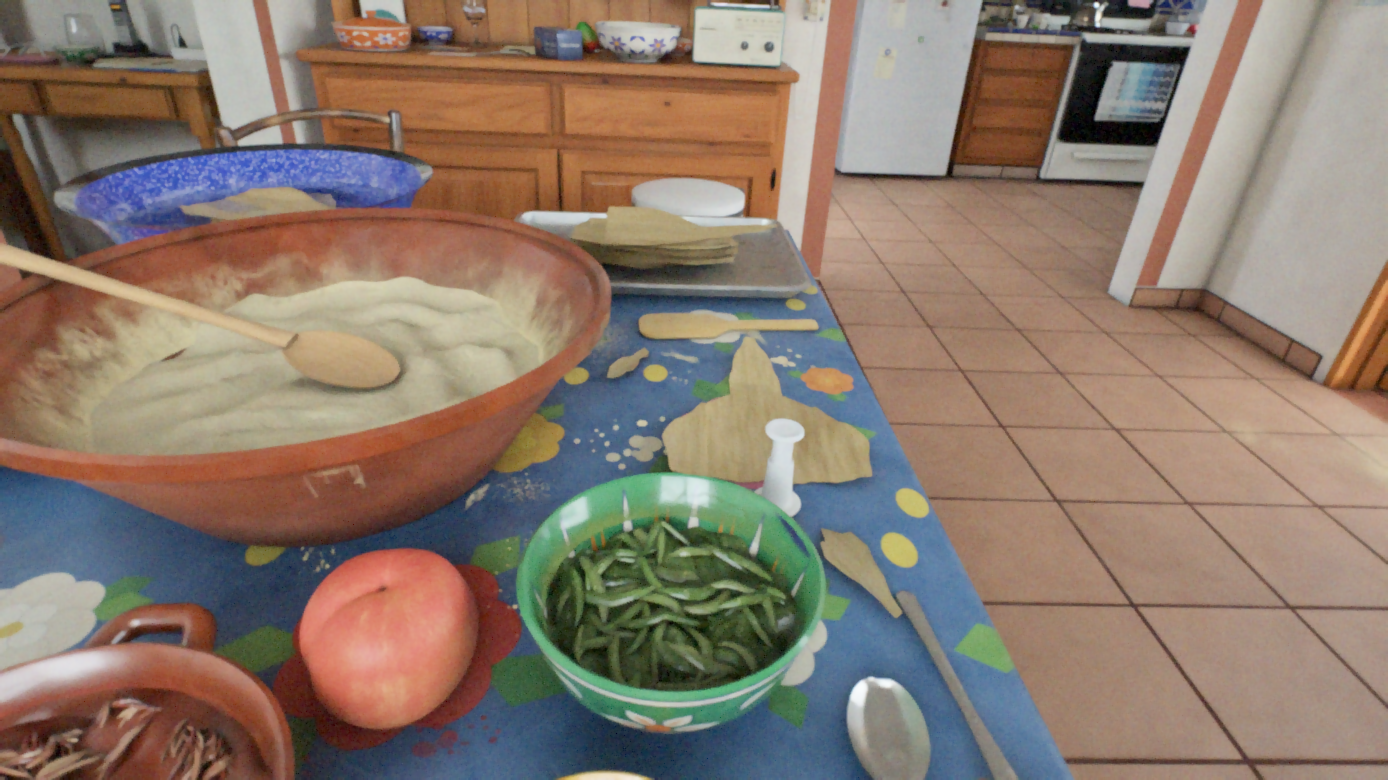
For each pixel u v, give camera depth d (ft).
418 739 1.164
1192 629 4.724
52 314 1.633
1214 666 4.467
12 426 1.284
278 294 2.087
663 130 6.960
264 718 0.972
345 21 6.556
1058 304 9.638
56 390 1.525
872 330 8.632
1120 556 5.315
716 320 2.616
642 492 1.448
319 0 7.215
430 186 7.112
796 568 1.308
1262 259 8.732
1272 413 7.302
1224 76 8.335
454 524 1.618
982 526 5.542
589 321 1.649
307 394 1.662
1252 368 8.191
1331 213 7.858
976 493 5.908
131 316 1.799
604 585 1.304
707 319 2.620
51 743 0.972
